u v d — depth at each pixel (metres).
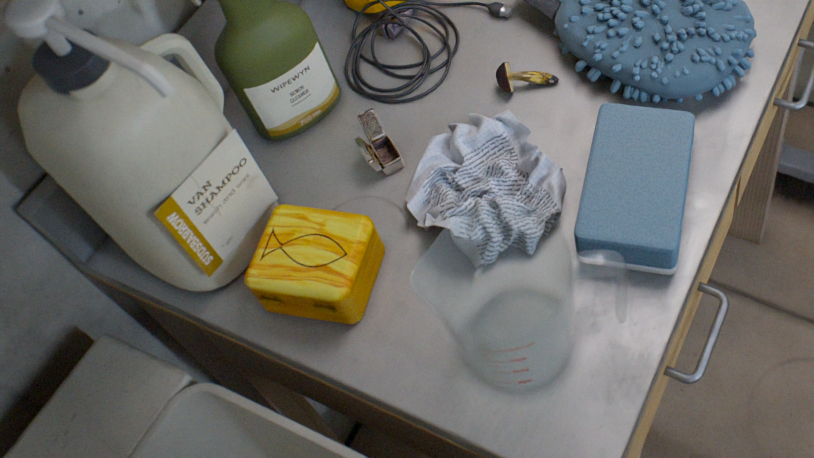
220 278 0.903
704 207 0.927
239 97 0.962
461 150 0.955
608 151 0.913
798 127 2.044
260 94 0.953
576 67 1.011
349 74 1.066
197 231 0.837
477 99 1.030
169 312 1.011
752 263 1.864
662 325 0.859
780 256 1.868
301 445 0.902
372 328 0.881
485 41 1.079
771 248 1.880
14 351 0.944
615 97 1.016
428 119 1.020
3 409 0.955
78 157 0.749
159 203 0.791
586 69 1.042
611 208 0.876
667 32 0.989
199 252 0.850
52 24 0.688
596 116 1.003
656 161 0.902
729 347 1.768
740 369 1.742
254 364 1.035
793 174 1.867
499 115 0.977
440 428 0.822
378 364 0.860
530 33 1.080
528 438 0.810
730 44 0.983
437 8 1.115
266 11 0.909
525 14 1.098
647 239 0.854
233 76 0.928
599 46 0.994
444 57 1.070
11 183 0.876
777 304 1.810
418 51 1.078
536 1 1.056
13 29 0.691
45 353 0.982
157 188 0.779
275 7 0.921
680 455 1.662
